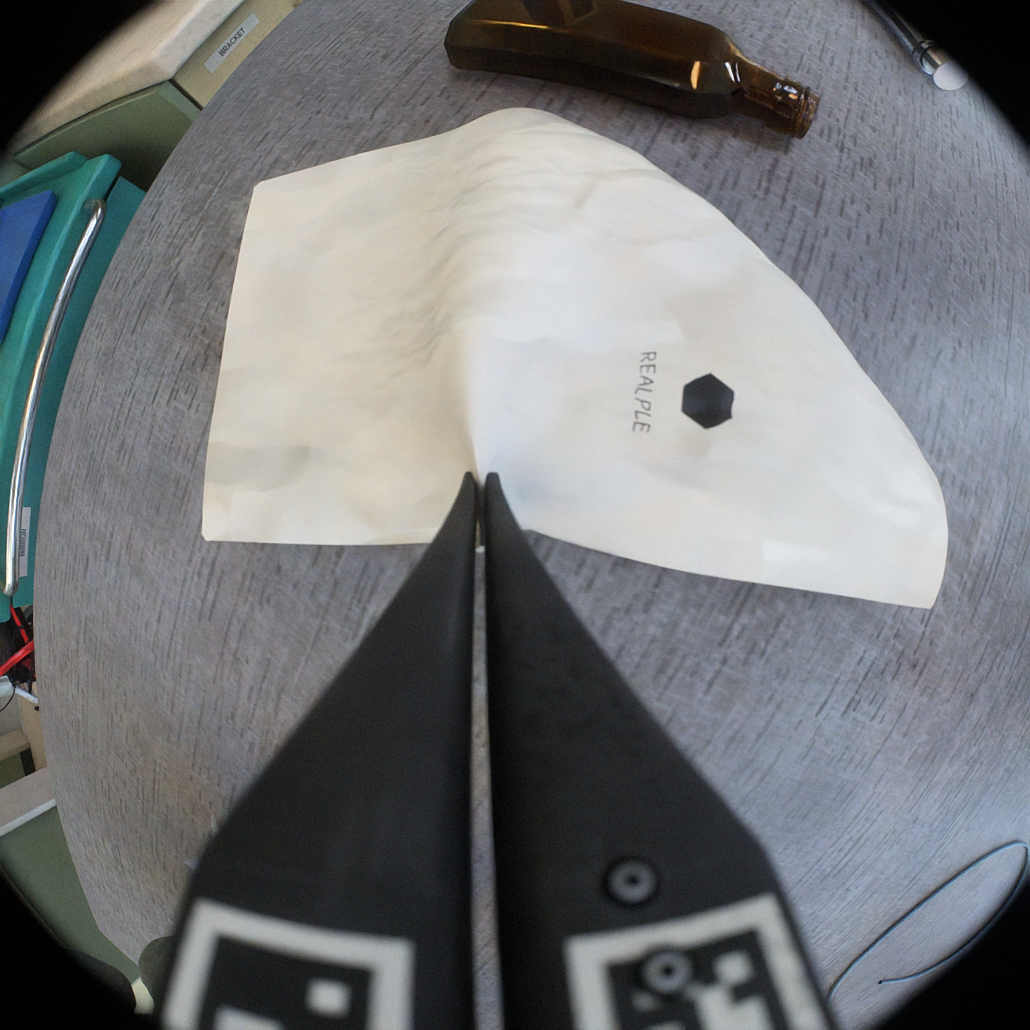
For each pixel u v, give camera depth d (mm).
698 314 117
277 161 160
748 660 143
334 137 156
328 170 155
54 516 189
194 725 176
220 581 169
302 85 158
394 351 141
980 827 124
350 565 160
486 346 107
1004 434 122
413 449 131
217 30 190
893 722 135
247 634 168
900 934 130
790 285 113
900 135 119
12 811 535
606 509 119
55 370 292
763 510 113
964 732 128
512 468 120
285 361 157
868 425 107
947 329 125
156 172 358
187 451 169
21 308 235
